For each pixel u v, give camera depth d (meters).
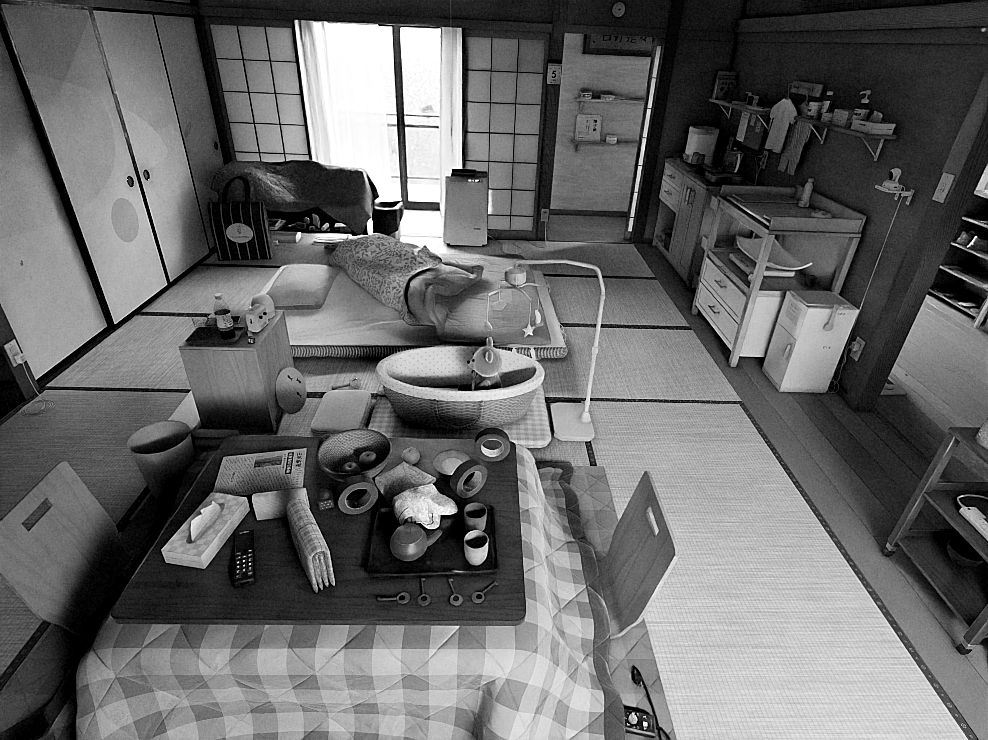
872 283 2.994
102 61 3.400
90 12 3.286
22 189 2.874
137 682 1.381
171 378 3.103
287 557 1.563
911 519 2.090
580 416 2.879
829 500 2.471
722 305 3.609
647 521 1.808
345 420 2.702
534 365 2.795
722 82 4.638
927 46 2.655
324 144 5.745
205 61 4.670
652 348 3.647
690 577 2.082
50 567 1.711
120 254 3.609
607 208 6.349
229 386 2.582
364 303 3.860
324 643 1.384
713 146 4.799
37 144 2.963
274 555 1.567
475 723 1.464
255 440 1.999
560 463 2.564
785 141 3.789
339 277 4.248
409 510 1.632
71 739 1.484
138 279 3.803
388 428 2.716
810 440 2.849
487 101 4.922
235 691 1.444
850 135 3.204
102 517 1.933
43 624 1.814
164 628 1.398
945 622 1.959
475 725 1.464
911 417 3.070
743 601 2.001
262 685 1.410
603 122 5.880
